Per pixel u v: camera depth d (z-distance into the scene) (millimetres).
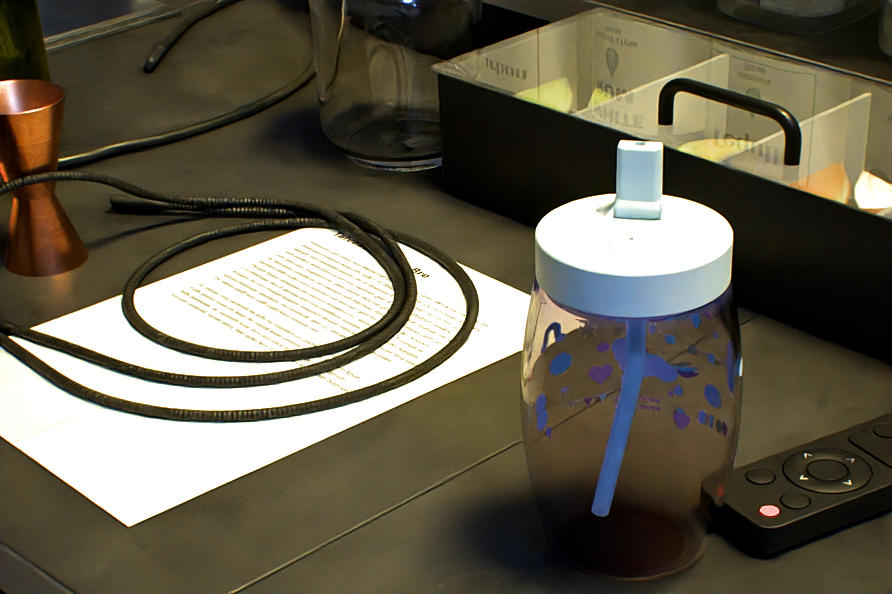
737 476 689
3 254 909
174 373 789
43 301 864
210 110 1069
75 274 888
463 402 772
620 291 582
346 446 744
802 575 660
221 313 847
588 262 585
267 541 688
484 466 729
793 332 817
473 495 711
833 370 787
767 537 662
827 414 756
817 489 679
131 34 1189
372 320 836
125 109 1074
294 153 1010
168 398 780
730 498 676
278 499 712
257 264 890
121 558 681
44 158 860
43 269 885
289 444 746
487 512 700
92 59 1150
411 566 671
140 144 1014
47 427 763
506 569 668
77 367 806
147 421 764
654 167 600
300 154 1009
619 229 605
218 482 722
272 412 760
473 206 943
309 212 929
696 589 654
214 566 675
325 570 671
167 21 1209
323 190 966
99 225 936
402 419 762
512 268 880
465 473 724
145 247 912
